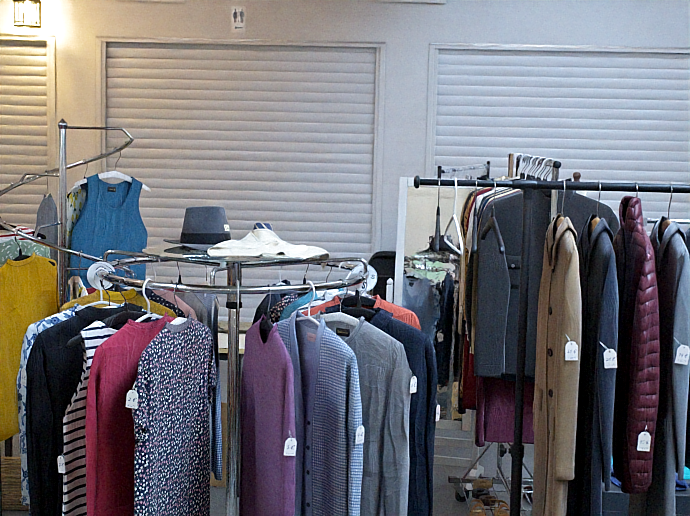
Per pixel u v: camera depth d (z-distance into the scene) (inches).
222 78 355.92
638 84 348.84
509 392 181.66
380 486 140.58
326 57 353.24
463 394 203.42
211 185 359.54
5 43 358.60
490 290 174.61
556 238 127.35
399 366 136.88
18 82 359.56
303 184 357.84
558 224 131.37
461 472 244.31
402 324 144.76
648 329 119.46
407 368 136.40
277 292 135.18
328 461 135.84
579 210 173.53
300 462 140.66
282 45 352.11
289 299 162.04
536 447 139.05
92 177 199.64
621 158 351.68
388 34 350.22
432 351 143.96
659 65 347.96
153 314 137.62
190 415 139.62
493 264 174.17
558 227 131.31
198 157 358.95
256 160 358.18
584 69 349.24
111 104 358.64
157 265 363.54
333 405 133.85
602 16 346.08
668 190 128.89
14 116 360.73
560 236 125.87
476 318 175.90
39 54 358.38
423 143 353.17
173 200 360.70
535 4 346.81
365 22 350.23
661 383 127.12
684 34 345.31
